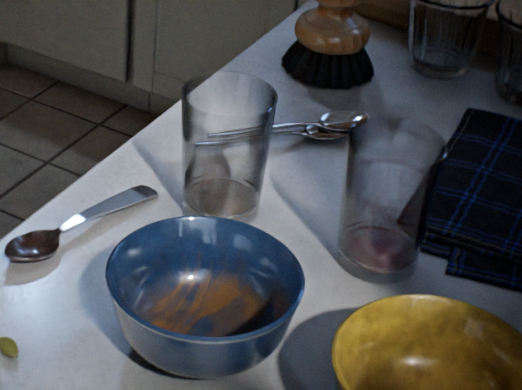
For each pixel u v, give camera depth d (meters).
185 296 0.692
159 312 0.680
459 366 0.636
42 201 2.384
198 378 0.627
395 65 0.996
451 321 0.634
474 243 0.765
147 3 2.465
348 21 0.946
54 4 2.612
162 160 0.845
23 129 2.629
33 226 0.766
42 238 0.746
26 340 0.668
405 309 0.635
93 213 0.765
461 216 0.792
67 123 2.662
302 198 0.810
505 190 0.823
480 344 0.628
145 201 0.798
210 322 0.678
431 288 0.728
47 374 0.644
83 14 2.577
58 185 2.439
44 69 2.851
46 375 0.643
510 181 0.834
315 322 0.694
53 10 2.621
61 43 2.651
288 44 1.021
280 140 0.877
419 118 0.917
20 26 2.699
